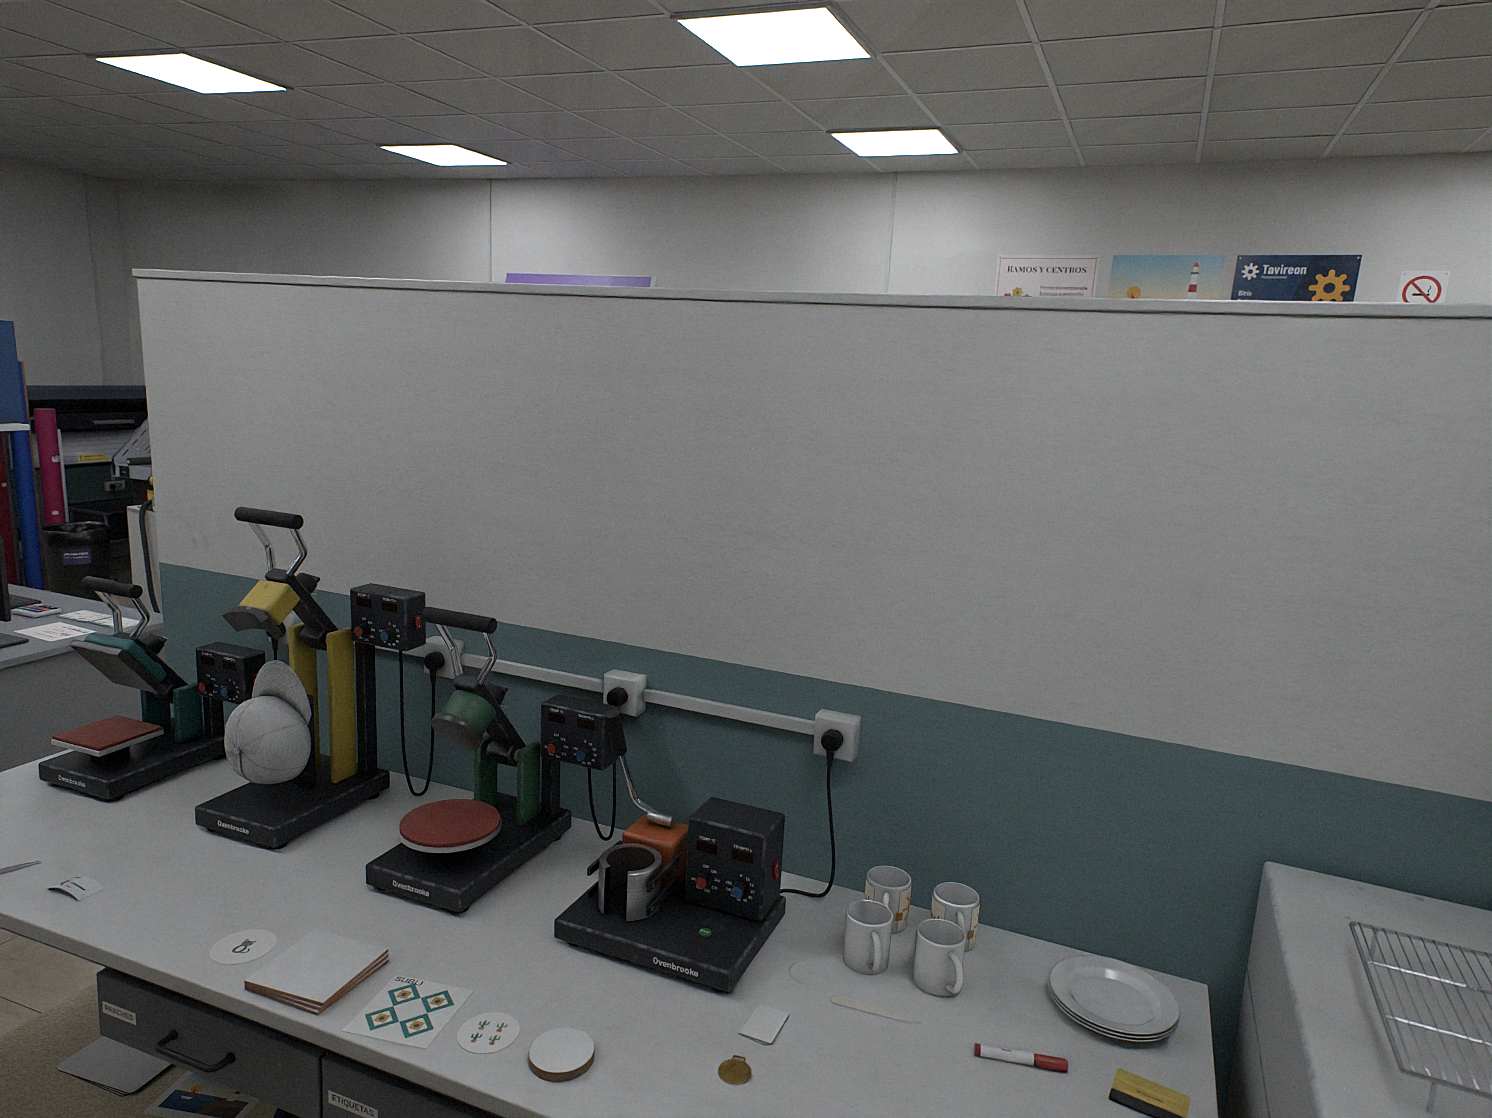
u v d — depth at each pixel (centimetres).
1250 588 160.4
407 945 171.5
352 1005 155.9
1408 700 154.7
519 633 218.3
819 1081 144.6
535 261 730.4
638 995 161.2
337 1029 150.5
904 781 189.0
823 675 191.8
